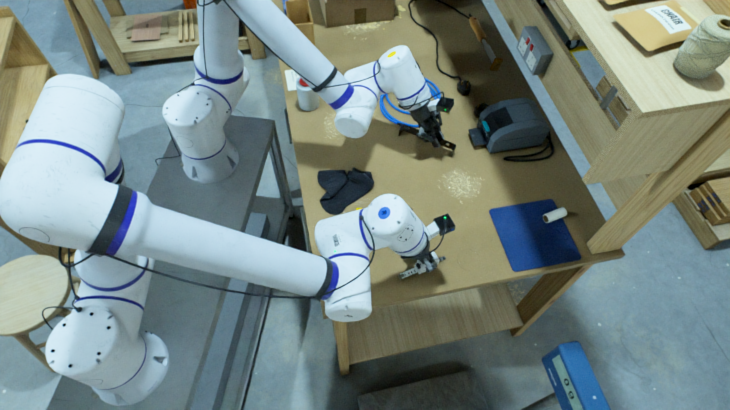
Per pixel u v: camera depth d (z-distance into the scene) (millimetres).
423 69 1753
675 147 940
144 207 729
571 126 1463
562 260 1338
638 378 2051
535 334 2139
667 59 858
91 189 685
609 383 2035
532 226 1396
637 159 947
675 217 2504
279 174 2096
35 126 692
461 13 1927
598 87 2985
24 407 1916
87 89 746
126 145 2648
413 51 1806
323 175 1467
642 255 2375
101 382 1124
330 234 1051
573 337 2137
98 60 2951
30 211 639
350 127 1324
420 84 1353
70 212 660
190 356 1340
